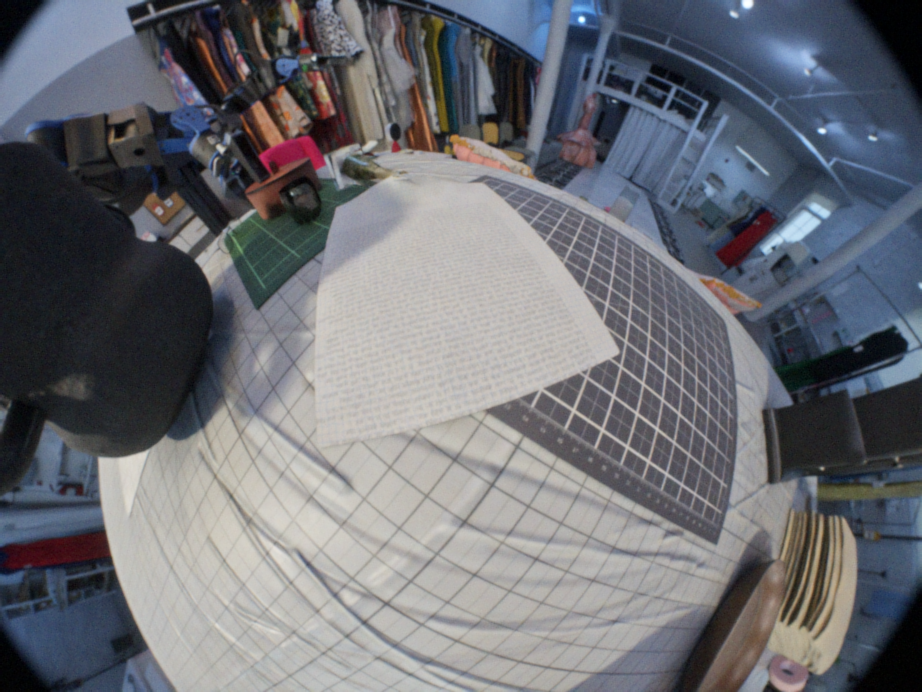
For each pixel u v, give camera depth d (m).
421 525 0.077
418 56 0.875
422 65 0.977
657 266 0.164
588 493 0.080
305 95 0.645
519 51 1.382
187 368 0.081
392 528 0.076
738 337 0.124
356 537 0.072
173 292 0.066
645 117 1.890
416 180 0.188
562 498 0.081
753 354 0.110
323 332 0.125
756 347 0.115
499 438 0.097
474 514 0.080
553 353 0.115
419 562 0.068
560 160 3.246
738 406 0.086
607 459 0.086
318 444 0.094
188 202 0.198
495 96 1.903
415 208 0.189
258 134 0.632
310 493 0.081
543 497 0.082
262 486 0.078
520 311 0.128
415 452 0.095
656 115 1.739
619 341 0.119
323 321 0.128
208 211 0.249
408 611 0.052
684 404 0.094
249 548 0.056
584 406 0.101
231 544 0.053
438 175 0.245
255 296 0.143
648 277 0.153
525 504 0.081
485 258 0.151
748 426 0.073
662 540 0.055
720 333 0.123
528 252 0.156
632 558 0.055
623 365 0.111
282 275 0.152
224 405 0.099
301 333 0.126
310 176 0.216
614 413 0.097
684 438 0.083
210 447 0.083
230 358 0.117
